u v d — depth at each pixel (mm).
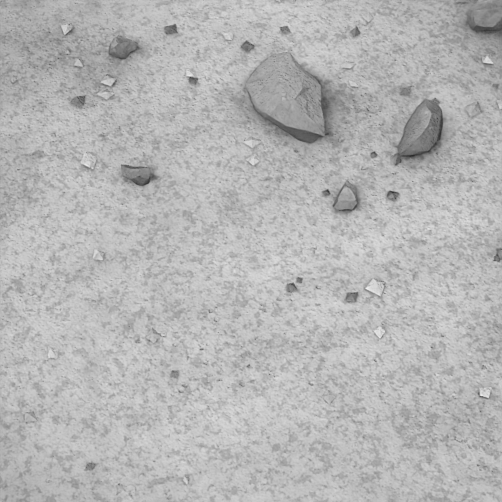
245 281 469
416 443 435
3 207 487
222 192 490
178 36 532
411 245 477
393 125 507
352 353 454
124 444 436
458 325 459
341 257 475
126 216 485
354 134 505
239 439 436
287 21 536
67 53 527
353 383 447
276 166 497
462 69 522
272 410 442
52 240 479
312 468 431
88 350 455
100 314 462
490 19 524
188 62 525
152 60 525
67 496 426
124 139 504
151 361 452
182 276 471
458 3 541
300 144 502
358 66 523
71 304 465
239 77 520
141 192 491
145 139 504
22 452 434
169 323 460
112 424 440
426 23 535
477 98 514
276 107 491
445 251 476
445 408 442
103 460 433
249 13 539
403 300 465
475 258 474
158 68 523
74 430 438
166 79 520
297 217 484
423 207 486
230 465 431
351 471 430
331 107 512
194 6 541
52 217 485
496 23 525
